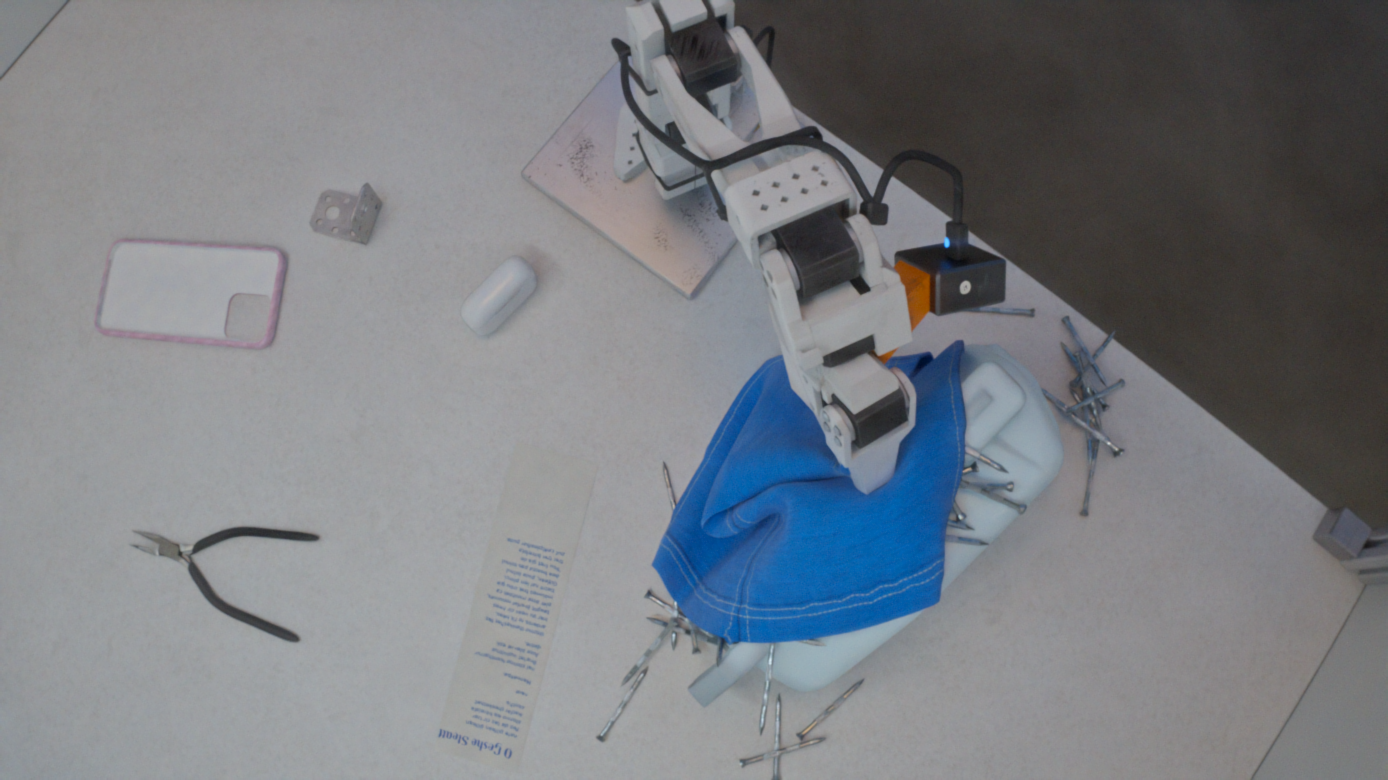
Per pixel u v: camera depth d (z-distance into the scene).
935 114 1.737
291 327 0.810
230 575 0.772
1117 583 0.767
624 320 0.810
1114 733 0.745
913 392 0.553
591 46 0.856
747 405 0.786
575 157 0.824
